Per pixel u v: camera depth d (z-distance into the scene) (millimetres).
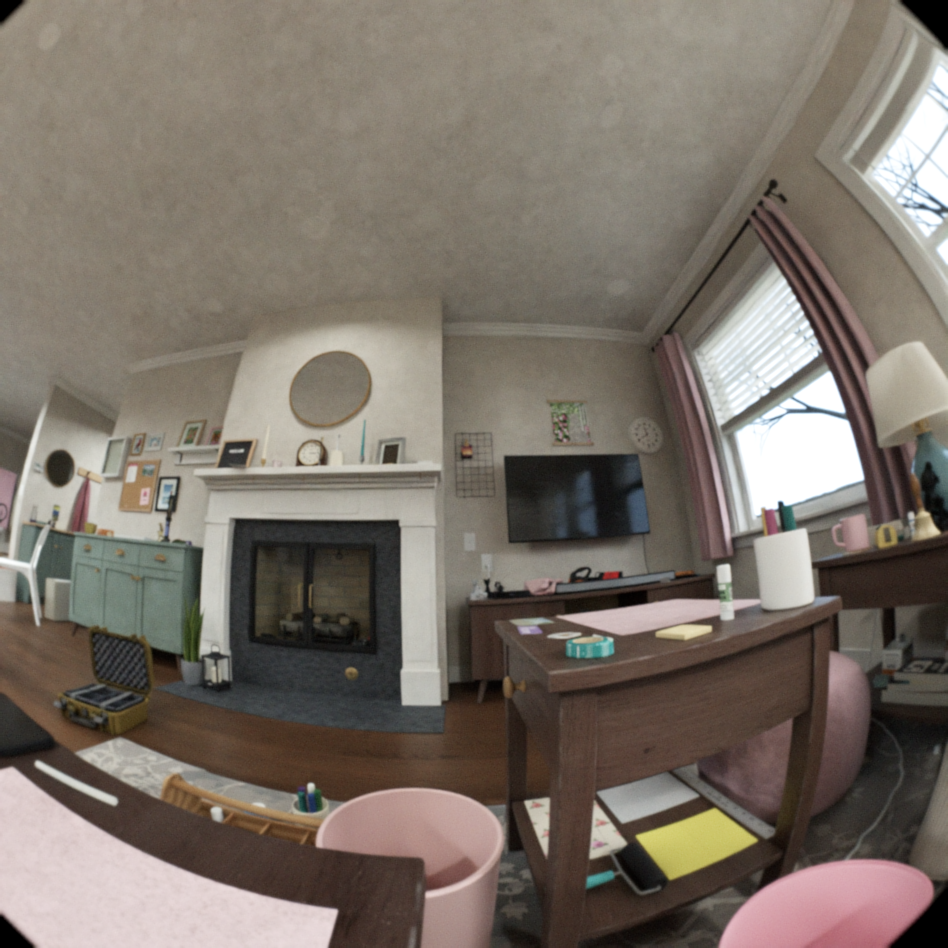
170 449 2276
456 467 2400
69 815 74
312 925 80
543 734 350
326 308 2384
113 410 3405
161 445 2389
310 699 1496
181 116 856
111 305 1864
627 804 462
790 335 1323
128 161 943
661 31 629
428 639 1659
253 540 1843
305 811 512
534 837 413
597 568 2206
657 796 461
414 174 1475
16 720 121
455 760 972
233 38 597
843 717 327
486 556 2218
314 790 551
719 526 1829
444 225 1818
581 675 285
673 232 1731
